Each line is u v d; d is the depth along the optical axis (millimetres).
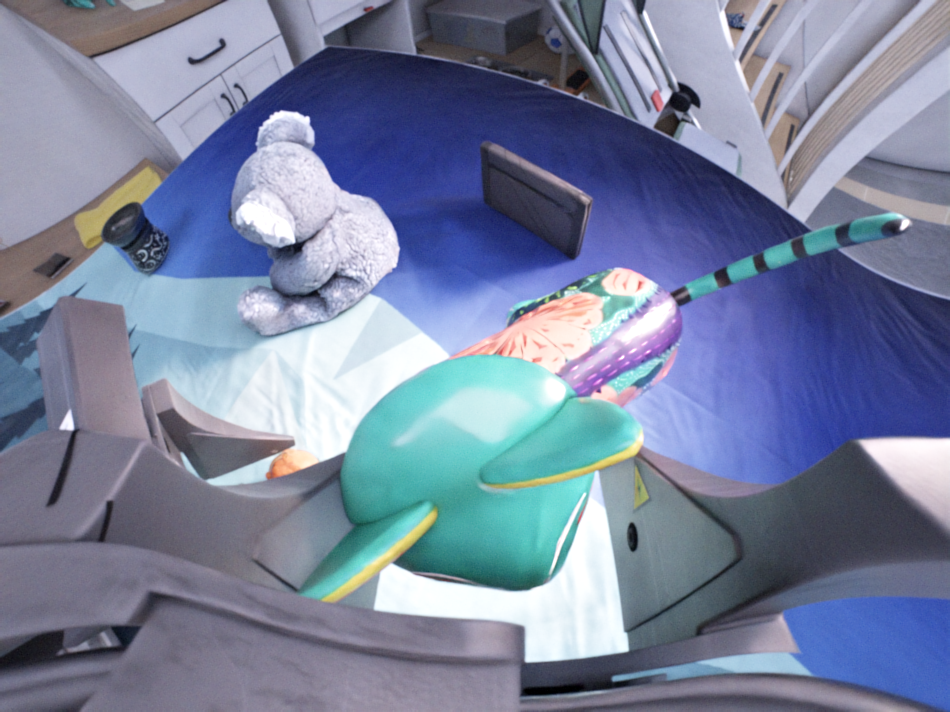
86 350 112
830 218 1500
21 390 437
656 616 81
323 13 1099
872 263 1385
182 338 452
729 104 1077
